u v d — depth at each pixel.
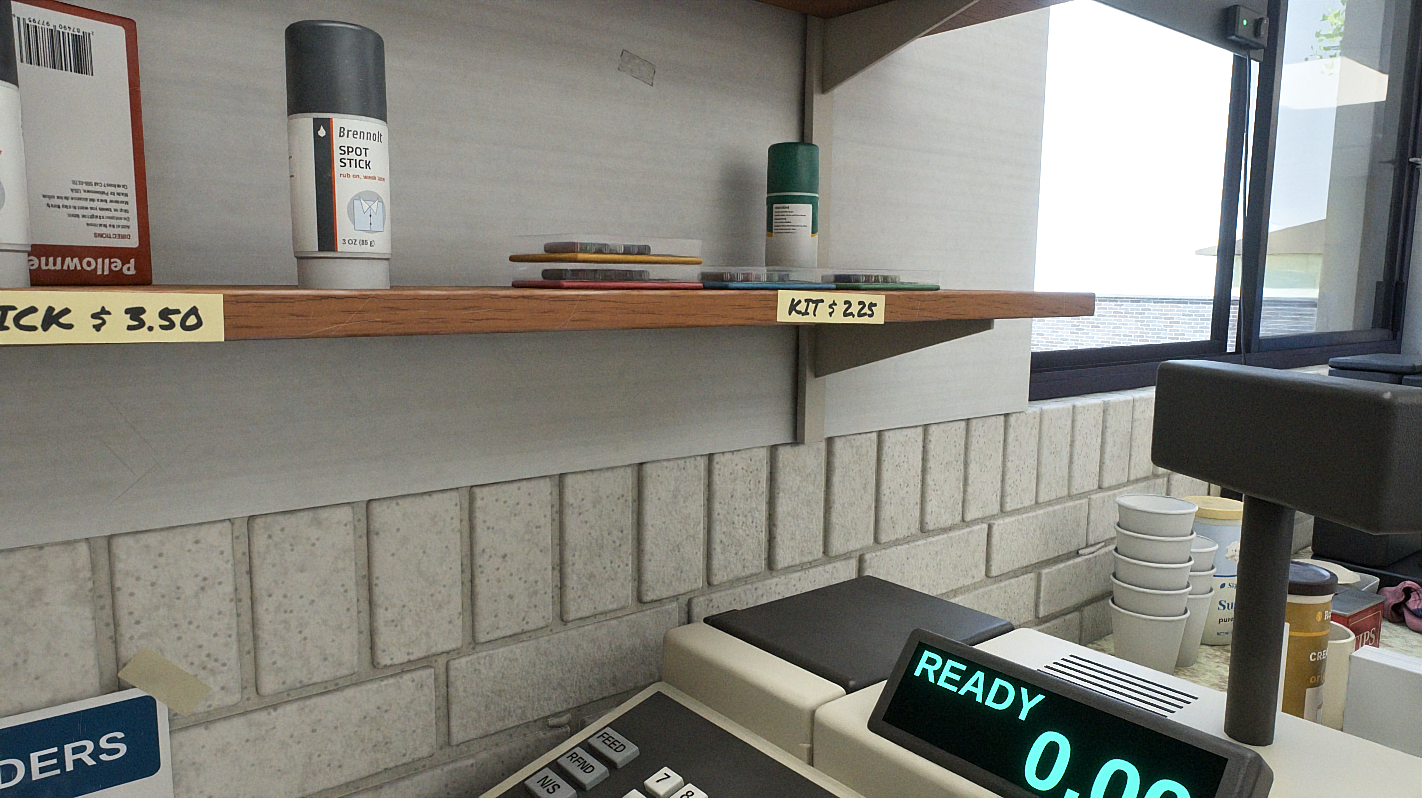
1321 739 0.466
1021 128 0.951
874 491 0.881
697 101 0.695
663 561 0.722
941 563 0.947
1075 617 1.129
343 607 0.573
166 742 0.514
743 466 0.765
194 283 0.501
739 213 0.731
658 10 0.665
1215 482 0.469
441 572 0.609
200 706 0.527
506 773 0.655
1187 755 0.374
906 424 0.887
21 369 0.458
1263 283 1.473
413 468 0.588
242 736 0.542
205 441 0.512
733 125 0.718
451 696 0.626
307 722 0.564
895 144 0.836
